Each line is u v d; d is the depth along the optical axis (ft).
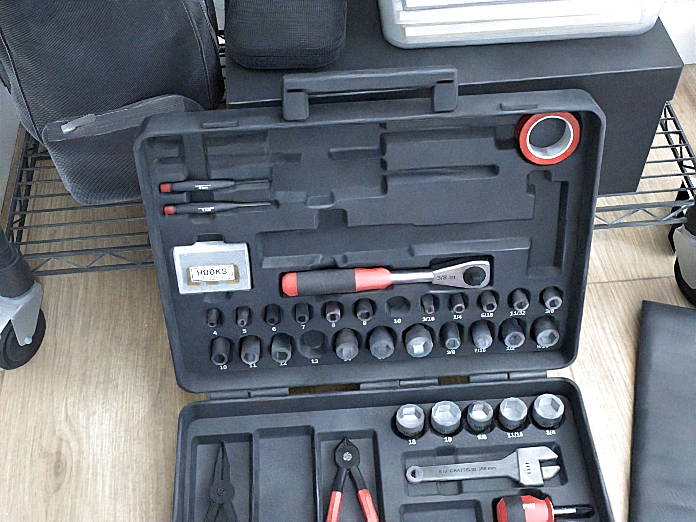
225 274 2.746
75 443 2.993
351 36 2.717
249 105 2.549
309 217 2.687
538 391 2.982
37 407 3.083
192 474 2.870
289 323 2.893
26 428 3.033
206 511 2.819
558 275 2.850
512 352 3.007
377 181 2.683
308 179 2.667
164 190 2.613
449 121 2.545
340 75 2.373
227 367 2.976
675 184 3.680
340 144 2.612
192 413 2.937
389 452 2.887
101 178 2.848
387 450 2.891
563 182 2.708
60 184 3.755
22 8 2.434
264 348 2.943
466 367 2.952
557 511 2.728
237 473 2.898
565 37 2.692
